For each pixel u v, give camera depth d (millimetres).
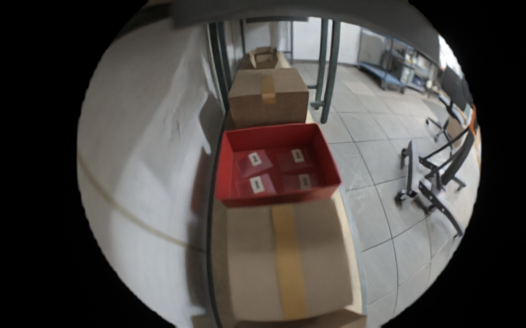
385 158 893
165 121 361
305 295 217
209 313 265
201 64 594
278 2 124
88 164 76
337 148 957
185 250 351
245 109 595
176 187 398
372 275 449
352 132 1054
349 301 187
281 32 1675
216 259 395
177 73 398
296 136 658
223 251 416
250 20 984
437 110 1497
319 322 175
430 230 502
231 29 1125
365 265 496
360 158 900
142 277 119
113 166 156
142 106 250
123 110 182
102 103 107
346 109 1244
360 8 119
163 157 348
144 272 138
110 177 143
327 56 1988
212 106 787
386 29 138
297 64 2024
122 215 155
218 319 232
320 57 888
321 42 802
